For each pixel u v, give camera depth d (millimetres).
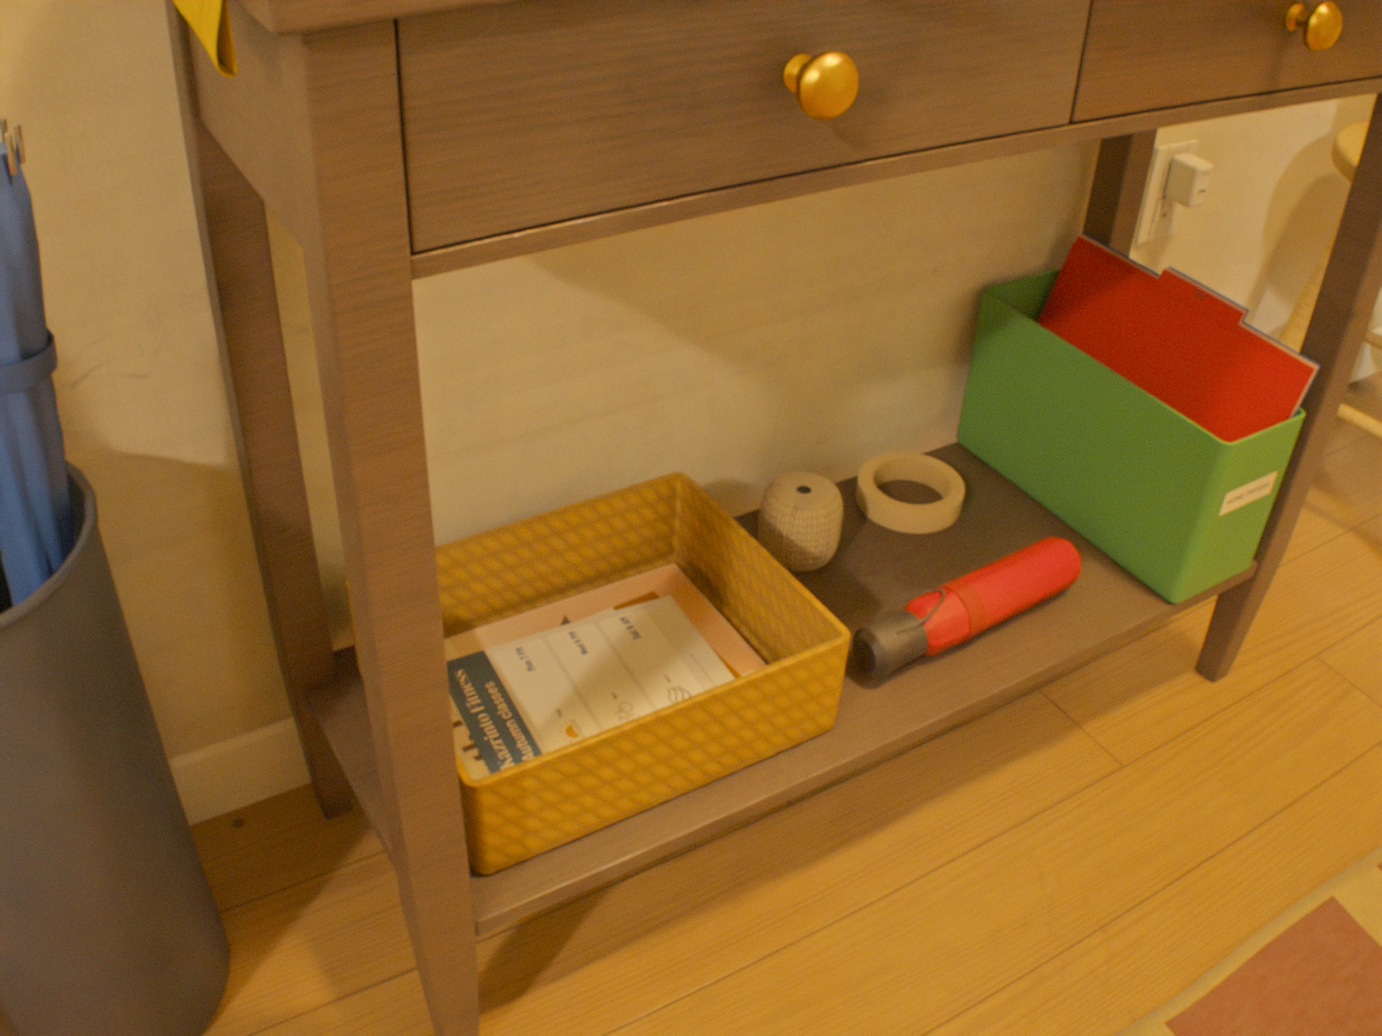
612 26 556
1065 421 1205
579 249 1024
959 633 1072
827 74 590
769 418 1240
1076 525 1231
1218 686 1305
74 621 719
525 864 905
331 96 505
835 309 1206
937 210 1204
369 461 612
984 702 1057
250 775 1135
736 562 1082
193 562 994
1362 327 1058
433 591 677
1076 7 689
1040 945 1048
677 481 1130
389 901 1074
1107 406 1151
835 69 591
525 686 1026
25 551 737
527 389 1074
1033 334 1210
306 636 1010
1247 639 1366
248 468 904
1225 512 1099
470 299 997
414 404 607
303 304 926
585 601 1115
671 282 1090
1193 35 751
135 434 910
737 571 1085
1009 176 1229
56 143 770
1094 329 1260
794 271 1154
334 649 1118
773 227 1114
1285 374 1092
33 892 770
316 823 1140
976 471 1318
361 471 612
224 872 1090
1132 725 1259
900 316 1257
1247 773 1205
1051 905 1081
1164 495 1119
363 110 515
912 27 640
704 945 1048
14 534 732
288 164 581
